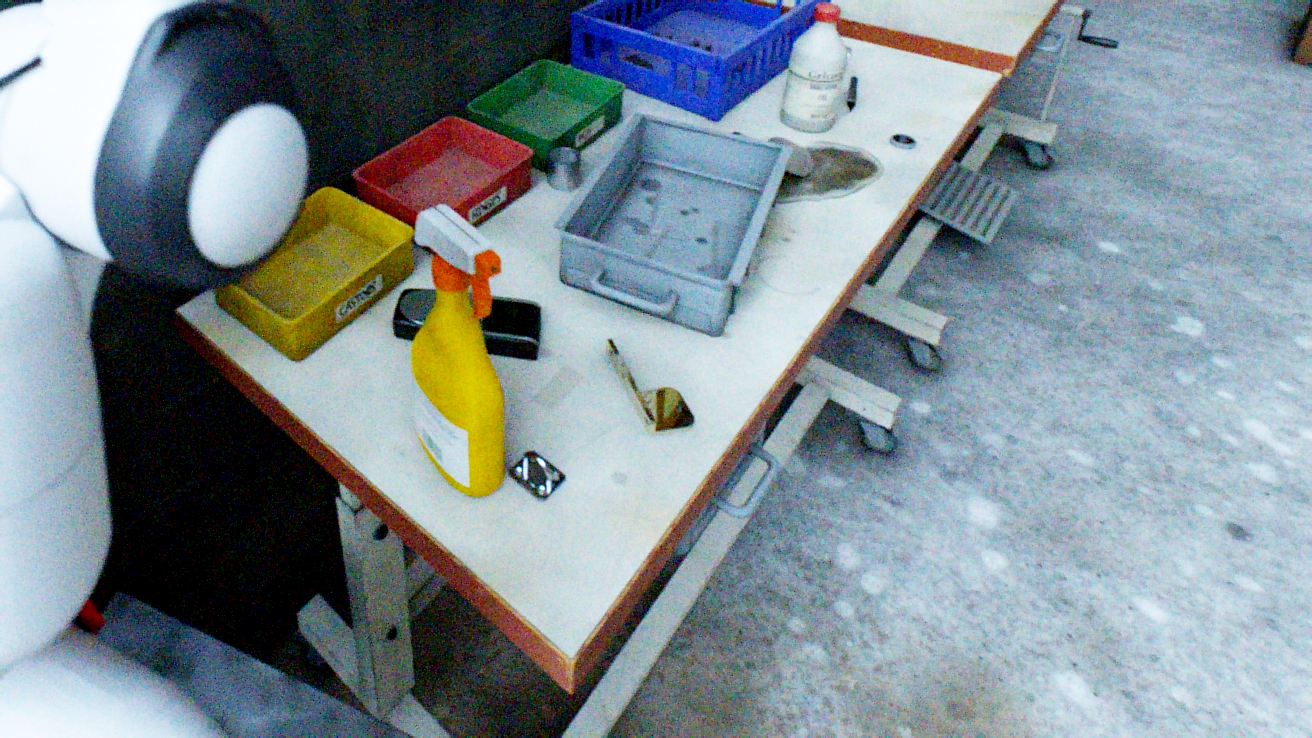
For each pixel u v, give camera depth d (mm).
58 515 355
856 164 1144
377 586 1054
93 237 343
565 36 1508
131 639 799
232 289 936
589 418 811
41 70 361
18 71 362
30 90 357
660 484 743
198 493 1158
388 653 1121
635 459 768
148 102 323
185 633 799
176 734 396
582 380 853
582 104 1338
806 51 1182
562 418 814
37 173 348
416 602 1198
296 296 993
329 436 817
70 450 357
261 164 333
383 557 1045
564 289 973
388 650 1119
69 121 339
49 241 360
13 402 331
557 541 705
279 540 1317
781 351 866
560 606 658
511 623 665
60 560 360
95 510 381
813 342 892
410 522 734
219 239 329
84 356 370
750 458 878
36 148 347
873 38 1529
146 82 327
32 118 351
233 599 1275
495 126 1221
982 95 1277
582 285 959
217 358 944
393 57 1197
